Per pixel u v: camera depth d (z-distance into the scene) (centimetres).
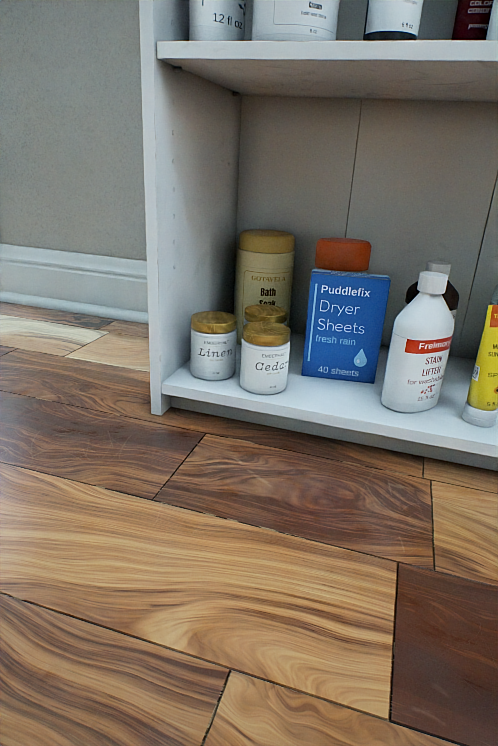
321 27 50.1
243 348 65.0
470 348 82.5
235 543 47.1
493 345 57.4
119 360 86.9
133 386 77.5
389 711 33.4
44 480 54.4
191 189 66.7
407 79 56.3
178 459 59.6
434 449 62.4
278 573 43.9
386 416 62.0
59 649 36.1
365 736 31.7
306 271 85.9
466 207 75.3
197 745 30.7
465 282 79.1
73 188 103.5
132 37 89.5
